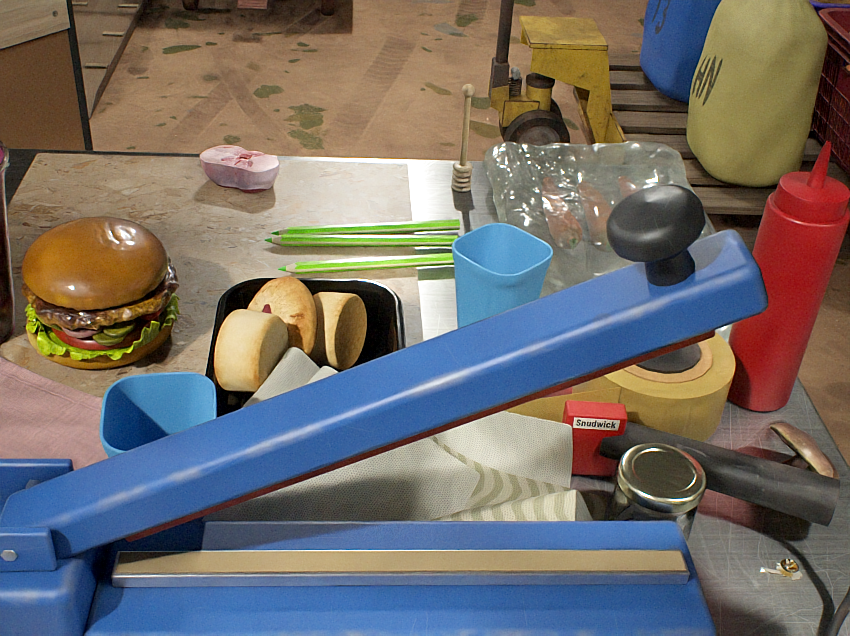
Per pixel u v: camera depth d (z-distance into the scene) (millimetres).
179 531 579
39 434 708
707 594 631
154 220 953
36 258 742
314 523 590
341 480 651
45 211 955
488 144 3018
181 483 491
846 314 2385
